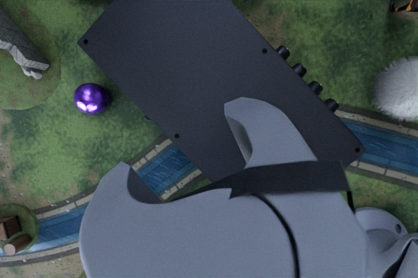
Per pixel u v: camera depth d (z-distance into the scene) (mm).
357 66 284
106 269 62
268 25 286
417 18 273
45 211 340
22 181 337
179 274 52
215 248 54
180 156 315
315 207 52
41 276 355
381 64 282
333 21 280
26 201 341
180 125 233
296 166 61
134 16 223
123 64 229
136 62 228
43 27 305
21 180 337
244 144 112
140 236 66
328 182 54
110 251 67
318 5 279
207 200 67
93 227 80
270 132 80
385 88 252
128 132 316
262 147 75
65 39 307
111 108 314
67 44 307
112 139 319
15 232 332
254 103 111
